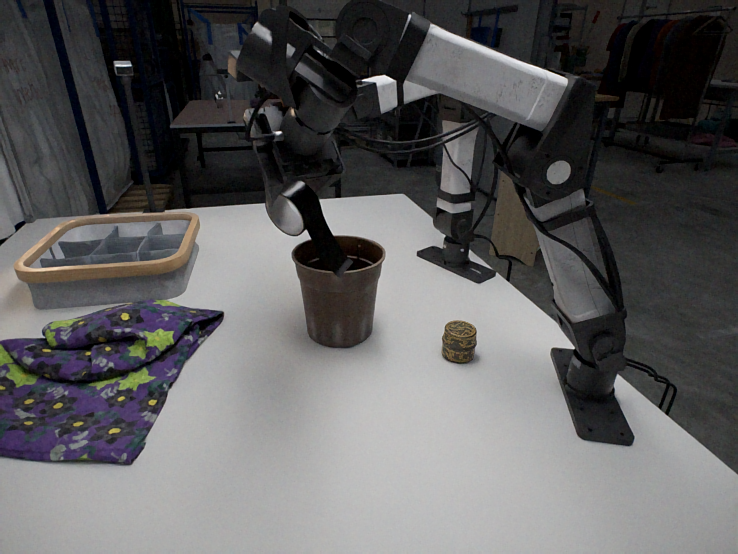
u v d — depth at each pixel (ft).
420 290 3.227
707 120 23.535
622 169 17.097
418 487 1.781
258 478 1.814
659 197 13.891
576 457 1.918
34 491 1.760
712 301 8.183
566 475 1.837
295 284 3.297
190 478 1.813
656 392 6.006
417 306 3.026
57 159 6.939
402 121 16.771
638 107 29.202
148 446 1.957
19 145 6.056
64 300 2.964
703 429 5.432
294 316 2.905
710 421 5.549
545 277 8.996
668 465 1.887
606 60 31.727
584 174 1.627
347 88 1.538
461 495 1.751
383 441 1.987
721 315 7.755
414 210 4.820
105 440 1.932
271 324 2.819
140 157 4.358
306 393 2.259
